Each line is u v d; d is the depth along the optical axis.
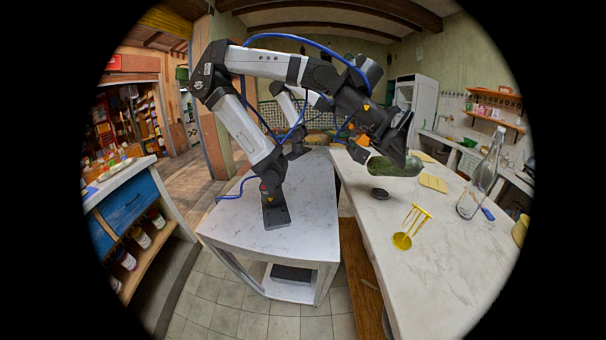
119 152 1.316
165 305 0.342
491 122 0.675
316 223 0.322
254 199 0.402
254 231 0.295
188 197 1.555
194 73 0.177
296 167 0.595
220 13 0.940
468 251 0.143
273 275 0.625
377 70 0.201
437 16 0.709
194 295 0.548
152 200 0.511
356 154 0.234
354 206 0.329
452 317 0.062
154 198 0.528
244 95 3.083
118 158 1.253
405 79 1.647
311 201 0.397
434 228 0.224
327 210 0.362
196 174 2.175
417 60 1.682
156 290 0.388
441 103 1.460
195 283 0.632
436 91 1.451
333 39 2.449
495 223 0.161
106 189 0.203
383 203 0.321
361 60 0.201
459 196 0.304
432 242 0.195
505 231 0.121
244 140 0.275
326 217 0.339
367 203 0.326
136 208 0.386
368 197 0.347
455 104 1.191
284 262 0.260
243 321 0.490
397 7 0.814
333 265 0.239
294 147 0.698
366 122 0.251
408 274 0.154
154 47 1.371
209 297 0.575
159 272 0.514
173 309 0.382
